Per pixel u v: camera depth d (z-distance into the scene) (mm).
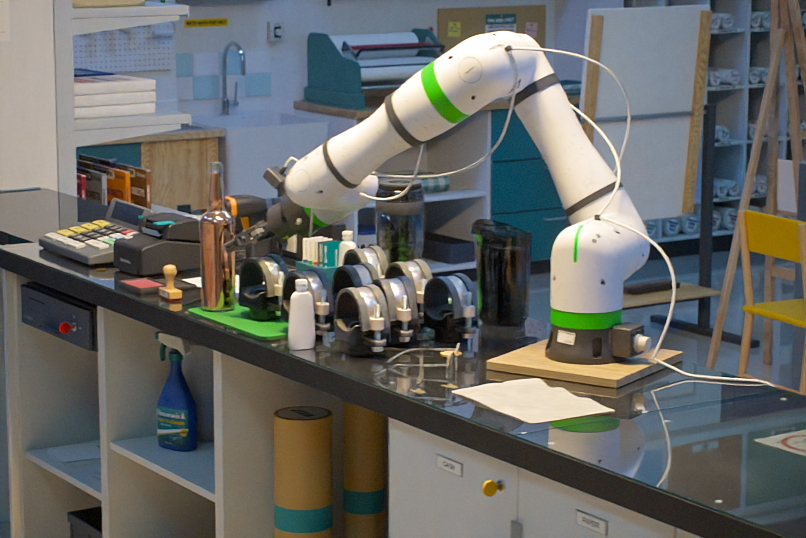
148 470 4983
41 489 5411
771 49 8140
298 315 4061
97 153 9165
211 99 10102
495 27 10948
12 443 5367
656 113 8918
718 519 3016
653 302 8879
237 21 10117
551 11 11149
